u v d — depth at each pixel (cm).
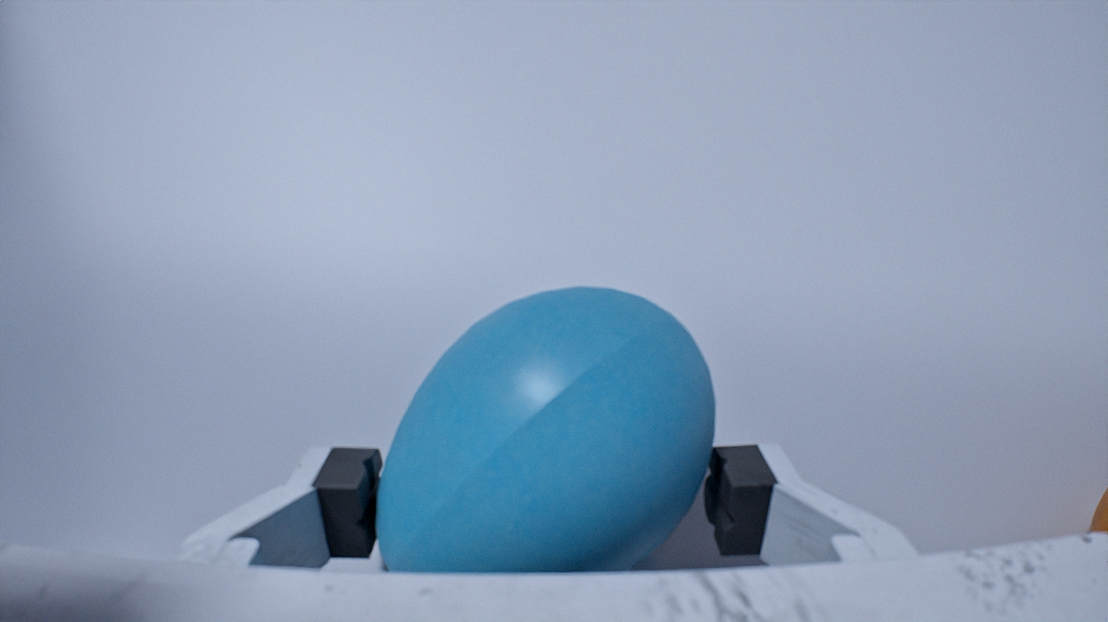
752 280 17.4
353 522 11.6
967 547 14.5
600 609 7.5
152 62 21.5
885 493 15.1
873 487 15.2
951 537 14.6
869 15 21.4
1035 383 16.0
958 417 15.8
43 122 20.7
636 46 20.8
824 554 10.5
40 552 8.0
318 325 17.2
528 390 10.3
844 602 7.4
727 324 17.0
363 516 12.0
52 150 20.1
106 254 18.3
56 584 7.4
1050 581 7.3
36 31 22.7
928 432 15.7
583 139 19.4
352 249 18.1
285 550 10.8
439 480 10.5
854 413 15.9
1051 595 7.1
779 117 19.6
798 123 19.5
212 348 17.1
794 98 19.9
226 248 18.3
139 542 15.0
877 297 17.2
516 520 10.0
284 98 20.4
